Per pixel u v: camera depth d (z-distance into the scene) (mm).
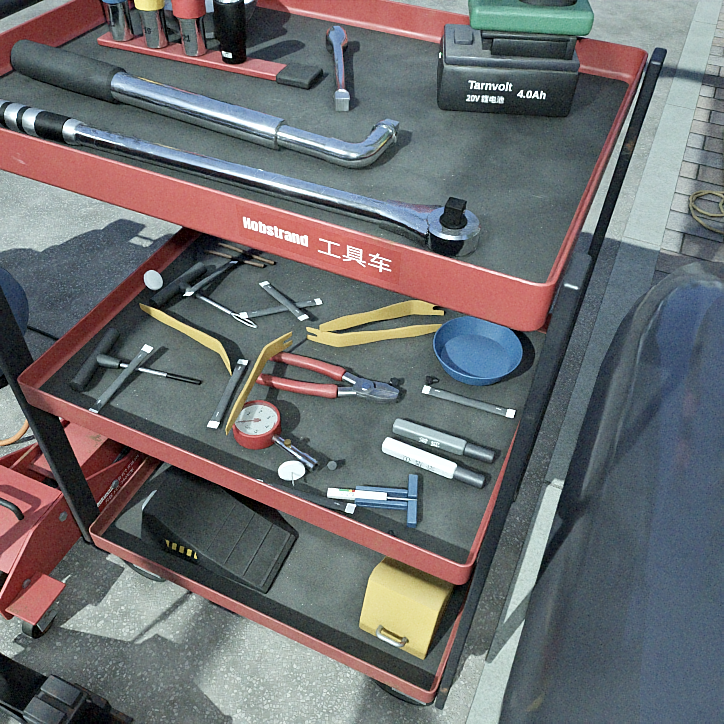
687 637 799
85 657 1065
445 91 611
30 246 1770
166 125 594
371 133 554
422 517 724
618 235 1873
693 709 745
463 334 900
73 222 1847
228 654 1074
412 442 792
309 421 809
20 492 1090
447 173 552
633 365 1161
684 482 950
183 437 788
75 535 1153
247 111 562
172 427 797
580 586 883
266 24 755
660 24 2946
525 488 1301
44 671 1049
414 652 945
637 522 921
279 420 776
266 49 709
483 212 515
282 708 1022
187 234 1032
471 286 432
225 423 804
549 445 1373
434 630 924
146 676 1048
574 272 413
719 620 813
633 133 680
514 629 1111
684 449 990
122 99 600
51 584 1068
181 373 856
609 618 834
